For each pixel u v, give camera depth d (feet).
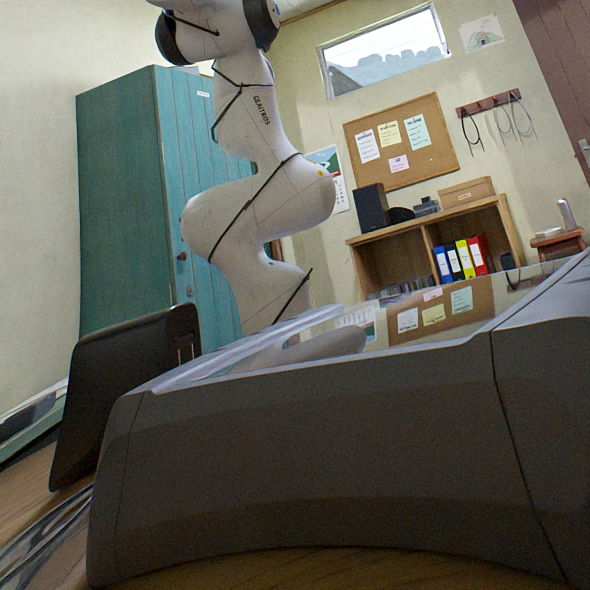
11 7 6.839
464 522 0.407
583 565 0.369
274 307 2.473
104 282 6.242
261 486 0.515
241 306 2.528
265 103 2.962
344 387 0.481
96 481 0.655
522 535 0.386
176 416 0.603
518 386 0.390
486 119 10.965
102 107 7.034
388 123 11.607
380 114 11.734
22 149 6.275
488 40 11.435
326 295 11.035
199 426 0.577
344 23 12.781
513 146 10.634
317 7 13.063
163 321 1.029
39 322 5.840
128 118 6.833
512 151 10.613
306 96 12.547
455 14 11.871
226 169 7.607
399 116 11.571
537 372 0.386
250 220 2.631
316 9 13.055
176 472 0.584
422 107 11.453
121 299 6.100
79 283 6.344
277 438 0.513
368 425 0.457
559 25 10.277
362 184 11.412
